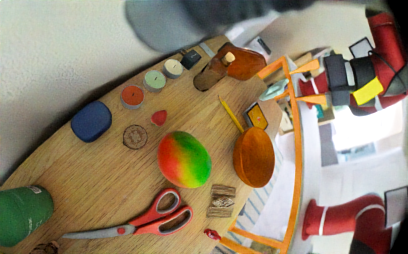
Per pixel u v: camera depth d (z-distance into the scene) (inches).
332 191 43.44
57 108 6.71
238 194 10.48
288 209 58.84
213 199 9.59
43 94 4.97
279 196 57.24
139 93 9.06
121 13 4.67
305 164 16.91
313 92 21.25
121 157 8.19
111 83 9.65
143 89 9.76
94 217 6.72
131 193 7.86
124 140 8.08
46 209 4.96
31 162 6.04
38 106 5.19
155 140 9.19
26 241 4.37
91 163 7.48
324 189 49.63
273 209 53.74
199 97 11.31
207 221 9.00
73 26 3.58
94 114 7.24
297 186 16.74
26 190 4.29
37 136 6.75
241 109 12.88
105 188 7.42
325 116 43.23
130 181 8.03
